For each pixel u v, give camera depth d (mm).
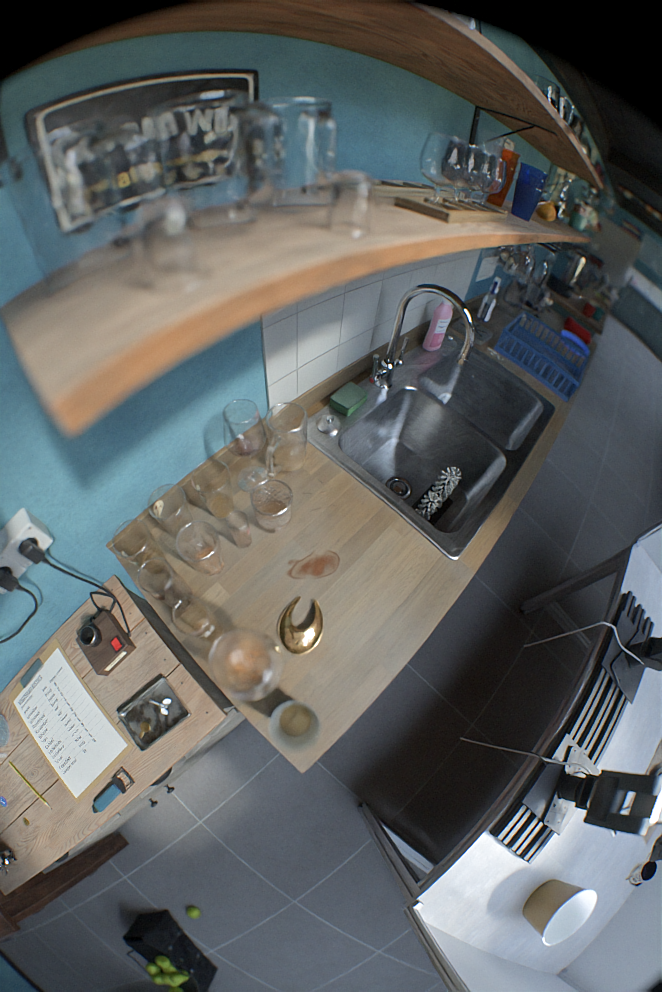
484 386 1069
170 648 688
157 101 108
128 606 700
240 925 963
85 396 148
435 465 1058
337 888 1065
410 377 923
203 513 741
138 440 542
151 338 154
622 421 2239
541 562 1668
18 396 313
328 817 1214
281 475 780
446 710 1391
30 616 521
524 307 1237
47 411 365
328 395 884
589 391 2353
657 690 624
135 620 689
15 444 353
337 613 661
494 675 1445
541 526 1756
